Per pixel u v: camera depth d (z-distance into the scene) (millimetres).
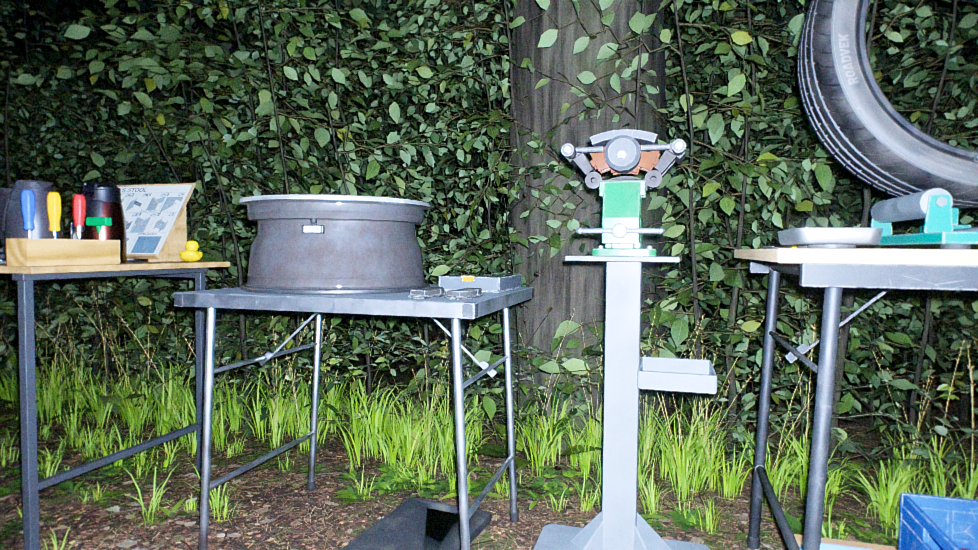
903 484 1732
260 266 1542
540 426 2356
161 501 1769
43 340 2972
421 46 2682
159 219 2142
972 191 1090
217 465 2255
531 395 2511
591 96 2231
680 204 3065
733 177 2028
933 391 2218
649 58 2448
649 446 2183
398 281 1580
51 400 2914
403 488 2039
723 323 2840
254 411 2652
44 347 3074
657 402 2537
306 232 1483
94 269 1673
